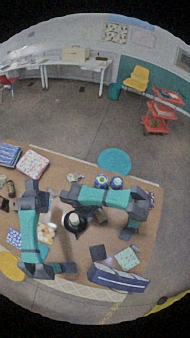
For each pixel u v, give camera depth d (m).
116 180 0.800
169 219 1.580
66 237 0.760
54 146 1.977
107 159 1.355
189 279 1.037
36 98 2.544
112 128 2.212
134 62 2.164
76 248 0.732
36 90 2.715
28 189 0.498
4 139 1.997
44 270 0.296
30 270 0.312
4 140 1.987
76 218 0.653
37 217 0.435
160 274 1.202
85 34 1.741
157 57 1.823
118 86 2.499
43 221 0.791
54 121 2.214
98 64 2.006
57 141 2.021
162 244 1.419
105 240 0.767
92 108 2.422
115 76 2.649
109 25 1.361
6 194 0.842
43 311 0.753
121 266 0.677
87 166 0.990
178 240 1.433
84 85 2.840
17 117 2.252
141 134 2.208
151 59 1.938
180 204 1.682
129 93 2.810
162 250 1.379
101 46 2.011
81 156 1.927
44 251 0.689
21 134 2.057
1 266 0.753
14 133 2.063
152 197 0.867
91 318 0.785
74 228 0.764
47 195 0.625
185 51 1.222
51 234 0.747
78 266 0.676
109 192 0.487
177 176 1.891
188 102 2.405
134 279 0.455
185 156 2.092
